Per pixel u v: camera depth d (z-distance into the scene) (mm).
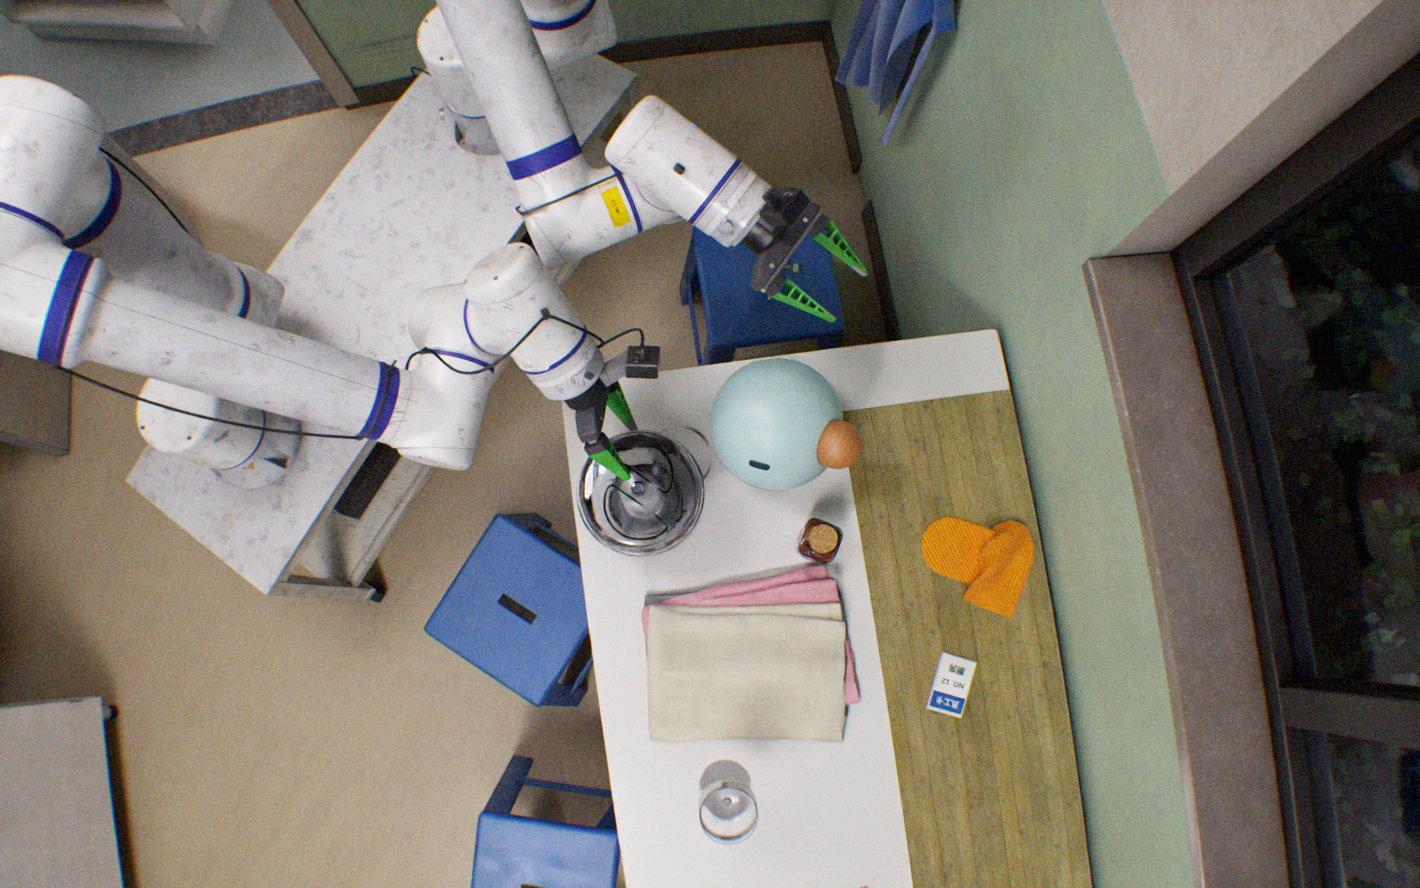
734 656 1329
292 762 2028
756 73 2345
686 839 1317
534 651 1640
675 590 1383
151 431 1281
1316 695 872
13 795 1562
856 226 2265
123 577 2103
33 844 1588
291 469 1558
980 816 1319
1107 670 1215
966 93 1425
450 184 1654
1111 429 1121
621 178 1103
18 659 2062
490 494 2144
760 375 1249
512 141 1048
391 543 2123
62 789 1718
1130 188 968
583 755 2038
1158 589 998
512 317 1018
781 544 1396
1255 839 939
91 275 809
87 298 801
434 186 1654
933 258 1774
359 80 2225
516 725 2049
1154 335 1046
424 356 1097
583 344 1085
